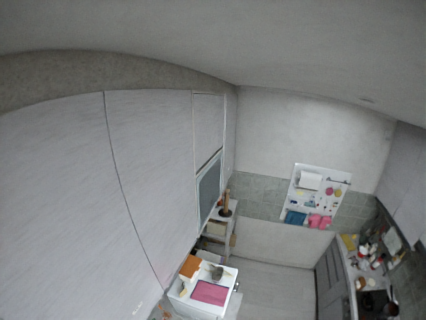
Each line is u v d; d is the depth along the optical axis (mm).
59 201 191
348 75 293
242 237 2133
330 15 88
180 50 311
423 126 401
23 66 95
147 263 456
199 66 518
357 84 345
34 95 132
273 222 1843
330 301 1113
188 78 567
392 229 793
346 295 907
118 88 293
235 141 1547
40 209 157
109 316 282
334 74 337
